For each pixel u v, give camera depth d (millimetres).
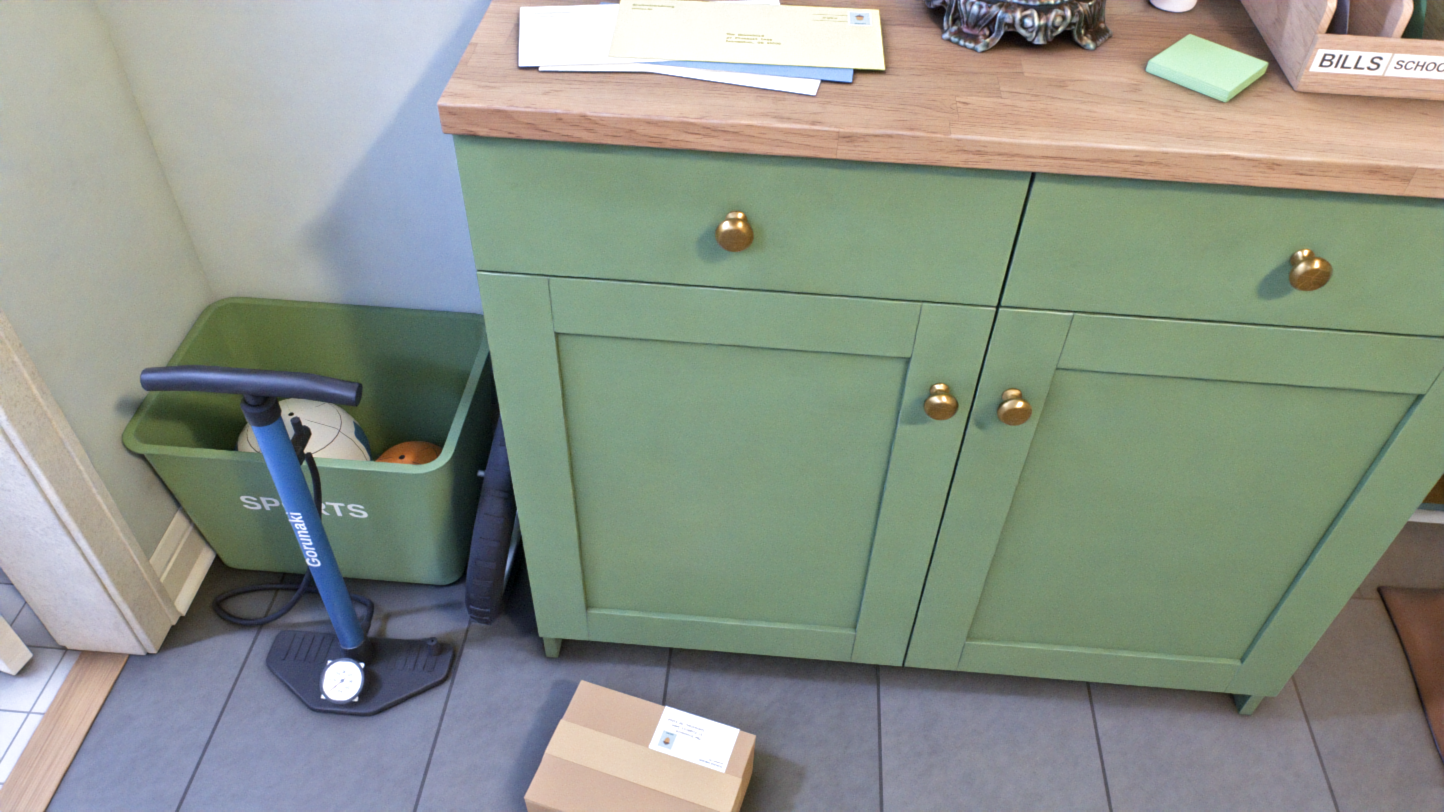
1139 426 1115
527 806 1306
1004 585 1322
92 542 1361
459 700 1490
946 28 989
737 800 1323
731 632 1428
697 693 1508
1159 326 1011
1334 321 991
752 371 1103
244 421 1701
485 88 899
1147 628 1362
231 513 1517
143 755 1421
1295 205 908
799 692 1513
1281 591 1289
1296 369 1035
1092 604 1336
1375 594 1660
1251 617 1329
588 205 964
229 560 1615
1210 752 1464
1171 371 1049
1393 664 1571
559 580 1374
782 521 1269
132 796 1381
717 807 1288
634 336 1071
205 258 1588
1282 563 1252
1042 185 914
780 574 1342
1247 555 1247
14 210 1200
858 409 1129
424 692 1498
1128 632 1371
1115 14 1032
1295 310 985
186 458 1424
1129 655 1394
